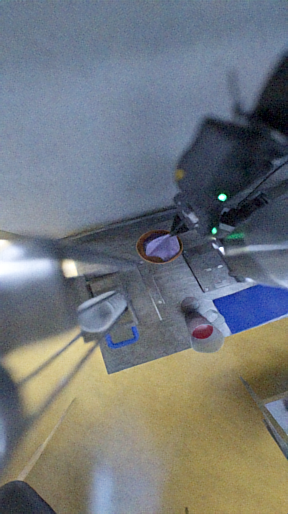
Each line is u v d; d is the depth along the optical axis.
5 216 0.346
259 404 0.852
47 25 0.121
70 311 0.072
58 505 0.903
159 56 0.157
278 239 0.153
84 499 0.908
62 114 0.183
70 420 1.027
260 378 1.068
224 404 1.029
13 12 0.112
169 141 0.268
